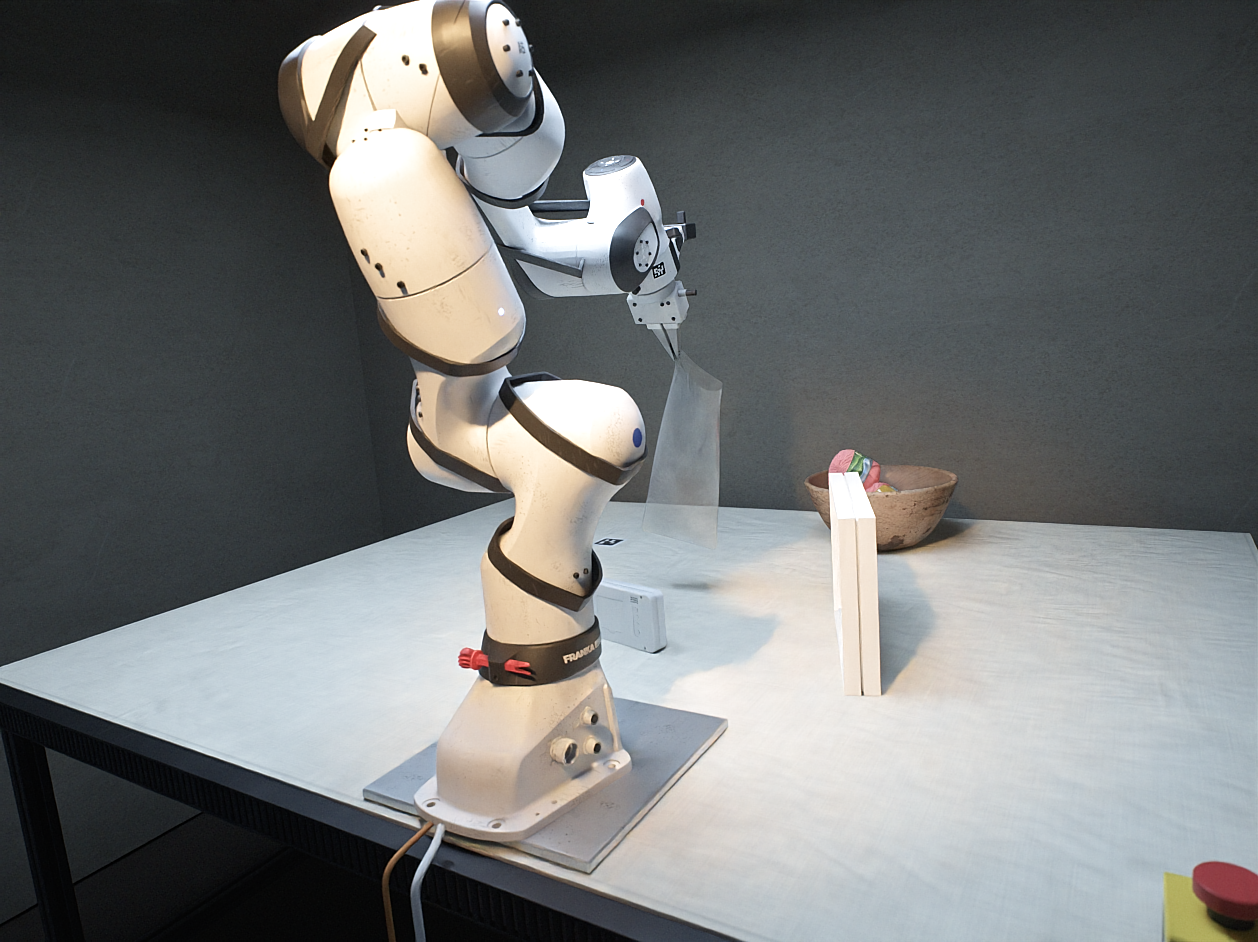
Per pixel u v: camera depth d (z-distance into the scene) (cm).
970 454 176.8
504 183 84.5
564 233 102.1
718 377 204.0
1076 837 68.1
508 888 67.8
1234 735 81.6
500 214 94.7
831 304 186.4
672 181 201.0
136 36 206.7
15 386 185.7
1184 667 97.0
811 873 66.2
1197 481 156.6
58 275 192.7
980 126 164.7
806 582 138.9
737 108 189.5
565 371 227.5
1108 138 154.2
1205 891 50.3
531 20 213.3
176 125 215.7
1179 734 82.6
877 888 63.9
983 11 160.9
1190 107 147.1
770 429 199.4
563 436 72.6
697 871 67.6
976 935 58.4
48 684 119.8
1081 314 161.5
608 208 100.8
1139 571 131.4
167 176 213.9
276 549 243.3
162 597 214.8
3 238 183.2
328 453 258.4
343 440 263.2
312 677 114.7
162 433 214.0
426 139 64.0
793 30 180.0
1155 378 157.1
